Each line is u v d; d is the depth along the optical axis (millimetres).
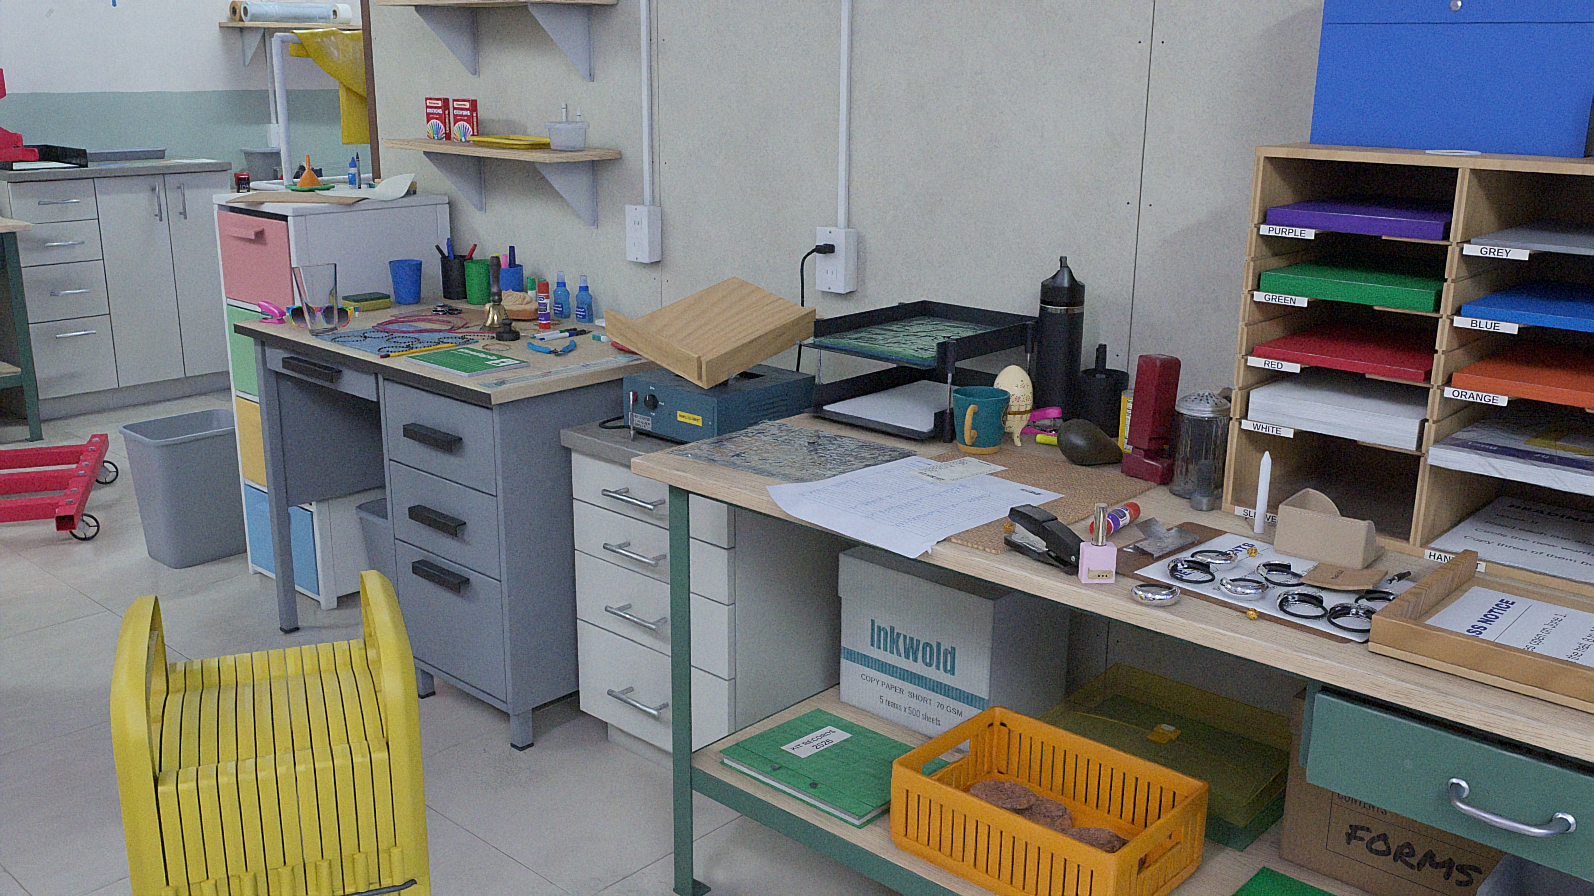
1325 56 1814
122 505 4263
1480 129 1707
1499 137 1694
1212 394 1952
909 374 2575
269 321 3145
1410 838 1875
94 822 2527
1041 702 2385
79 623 3393
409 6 3234
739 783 2201
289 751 1346
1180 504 1946
